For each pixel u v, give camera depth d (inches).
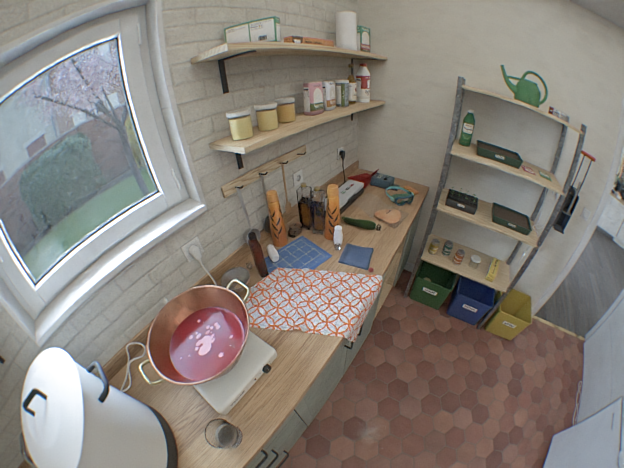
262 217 45.09
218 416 22.77
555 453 20.51
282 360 28.71
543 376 45.18
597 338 37.80
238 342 25.74
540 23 17.36
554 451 21.60
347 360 49.52
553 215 34.12
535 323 60.23
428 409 48.21
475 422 42.46
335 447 43.77
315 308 34.63
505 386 47.52
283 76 35.19
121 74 17.73
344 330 31.49
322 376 34.05
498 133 42.93
